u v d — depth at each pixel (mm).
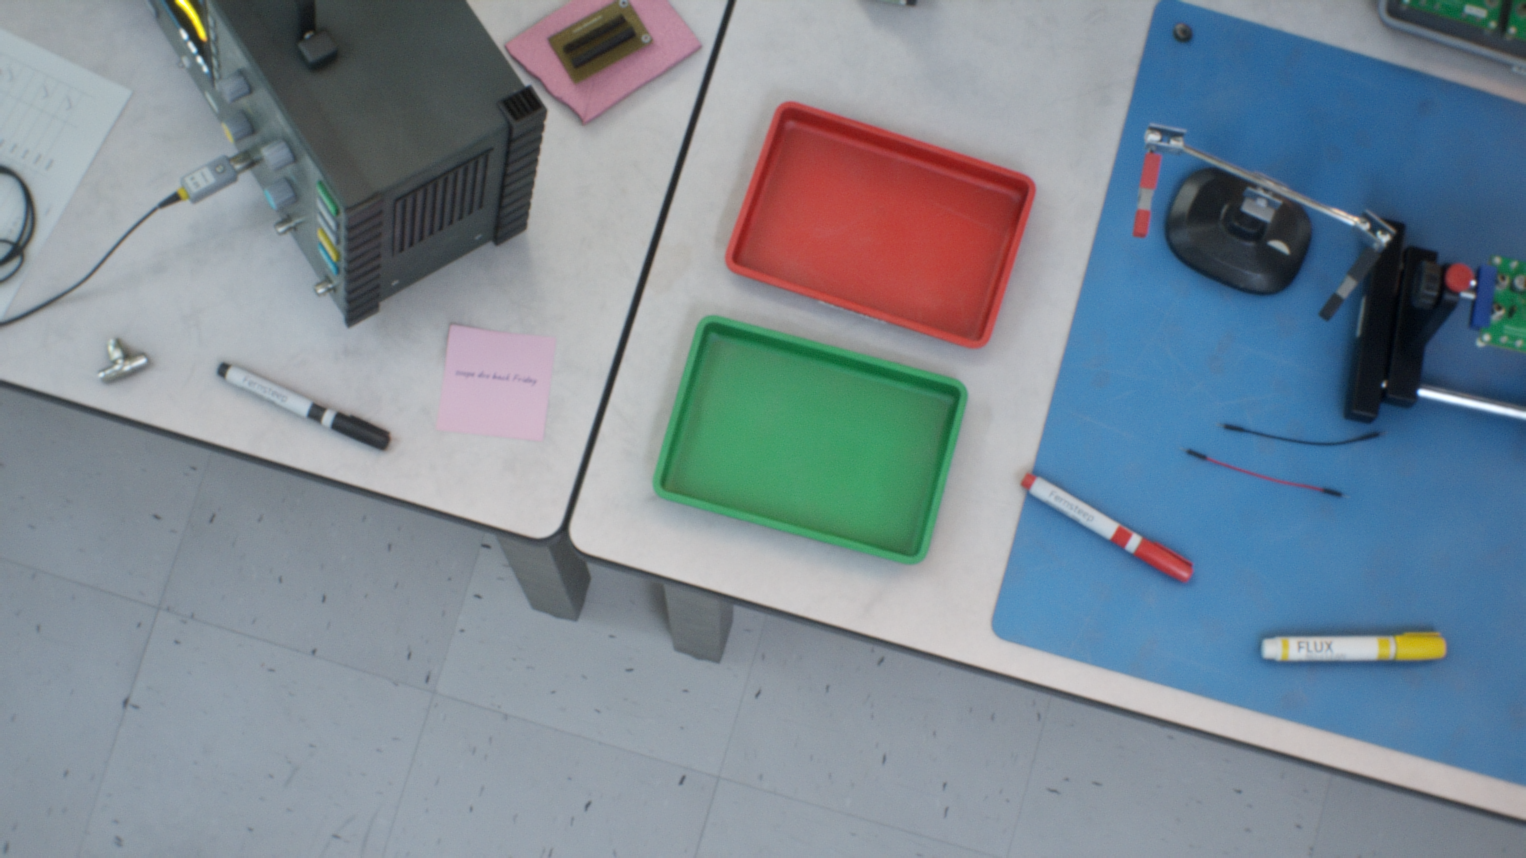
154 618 2478
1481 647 1666
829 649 2480
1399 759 1649
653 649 2478
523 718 2460
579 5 1764
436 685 2467
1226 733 1653
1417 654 1650
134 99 1750
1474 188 1745
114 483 2511
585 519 1682
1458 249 1734
